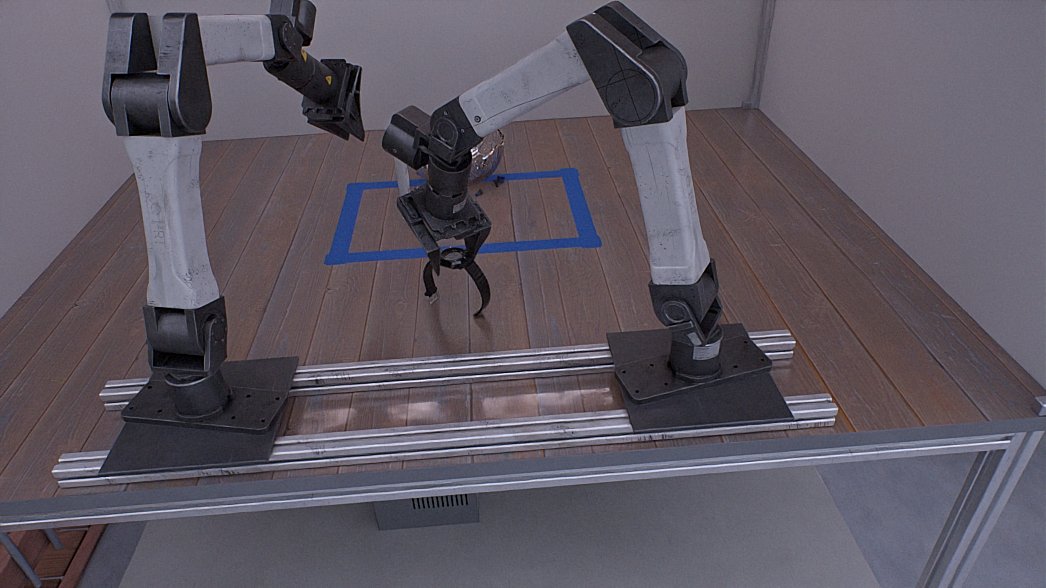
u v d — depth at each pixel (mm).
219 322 852
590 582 1397
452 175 924
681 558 1434
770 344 983
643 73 706
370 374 963
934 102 1113
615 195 1444
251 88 1718
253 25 907
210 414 874
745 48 1749
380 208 1437
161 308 835
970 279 1059
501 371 983
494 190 1485
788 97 1639
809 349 1017
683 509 1533
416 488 901
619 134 1713
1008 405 909
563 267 1225
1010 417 891
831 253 1228
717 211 1371
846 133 1390
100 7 1543
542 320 1100
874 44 1269
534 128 1767
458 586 1401
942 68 1088
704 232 1306
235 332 1105
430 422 924
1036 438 928
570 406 939
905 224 1215
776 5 1668
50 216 1313
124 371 1036
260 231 1376
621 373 919
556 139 1702
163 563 1471
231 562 1467
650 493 1572
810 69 1521
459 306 1140
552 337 1063
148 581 1438
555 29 1691
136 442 863
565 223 1355
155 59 795
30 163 1267
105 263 1297
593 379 981
